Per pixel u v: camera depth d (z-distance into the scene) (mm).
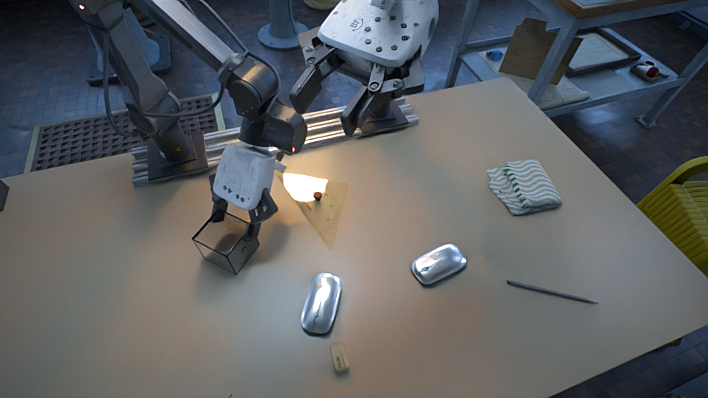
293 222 771
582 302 686
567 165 900
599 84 1943
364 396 578
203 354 607
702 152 2082
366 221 779
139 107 671
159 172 806
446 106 1022
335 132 912
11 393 563
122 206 779
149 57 2336
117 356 600
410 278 703
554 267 728
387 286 691
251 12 2865
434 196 826
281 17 2481
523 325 655
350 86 2337
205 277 689
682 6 1501
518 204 800
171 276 688
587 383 1323
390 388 586
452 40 2720
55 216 758
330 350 606
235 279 689
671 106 2331
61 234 733
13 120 2038
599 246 762
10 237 725
